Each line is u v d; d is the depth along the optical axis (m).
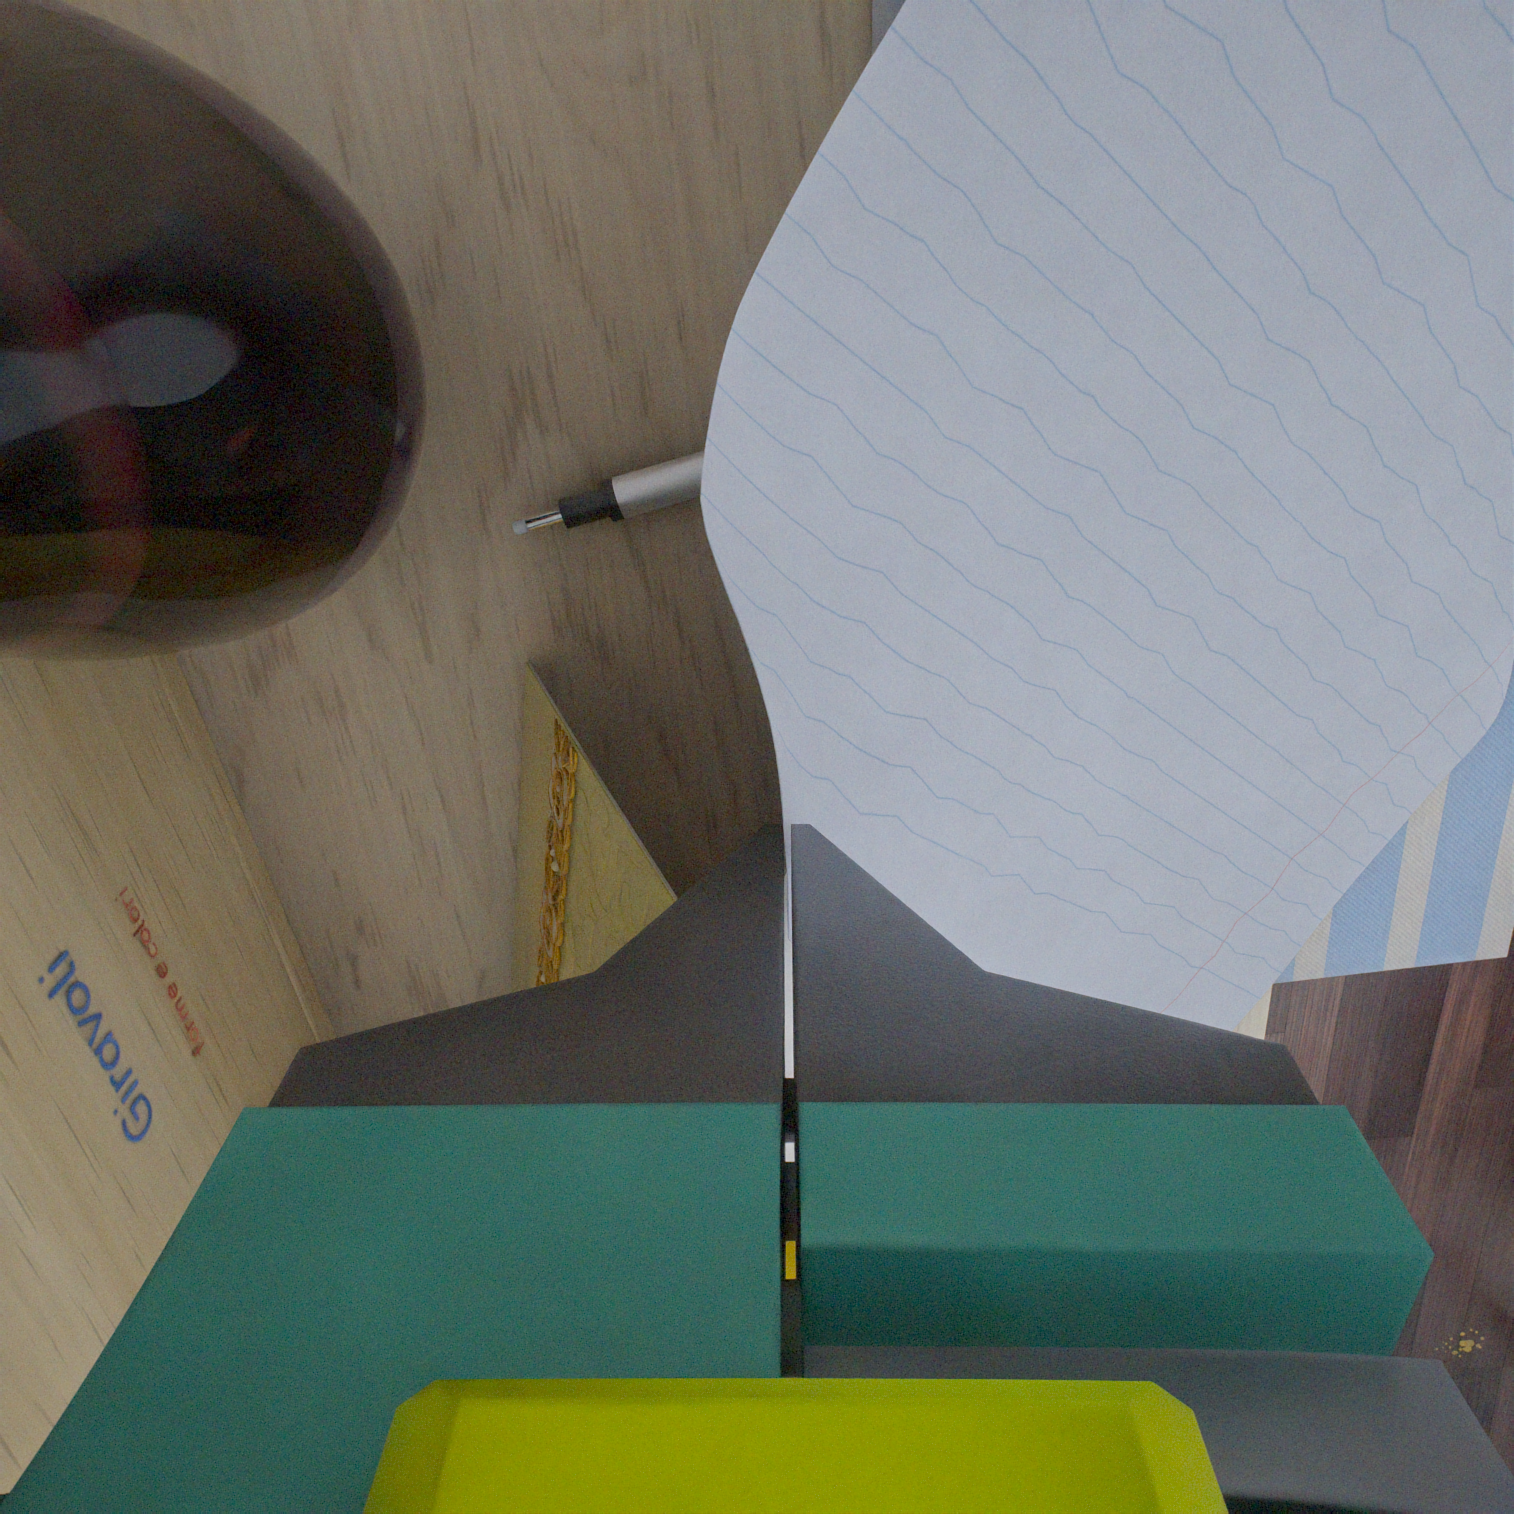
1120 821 0.217
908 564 0.161
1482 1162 1.605
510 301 0.190
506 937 0.248
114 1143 0.174
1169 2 0.140
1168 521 0.182
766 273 0.139
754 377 0.142
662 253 0.188
